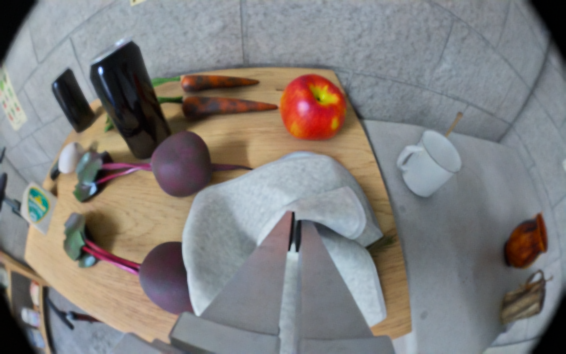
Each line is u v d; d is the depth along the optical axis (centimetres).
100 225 16.3
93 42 20.9
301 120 19.7
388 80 38.6
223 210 17.4
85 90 30.2
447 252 20.8
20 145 29.9
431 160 21.0
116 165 16.6
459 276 18.4
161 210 18.3
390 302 13.9
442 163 25.3
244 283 5.9
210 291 10.2
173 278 9.9
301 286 6.2
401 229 23.3
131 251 15.4
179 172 15.6
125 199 18.6
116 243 15.5
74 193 17.1
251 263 7.0
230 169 19.4
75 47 18.9
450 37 25.0
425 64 33.2
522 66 18.8
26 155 37.5
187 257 11.2
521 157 38.5
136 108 15.9
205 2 23.2
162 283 9.5
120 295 12.4
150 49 28.5
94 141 24.2
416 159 23.9
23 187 51.6
